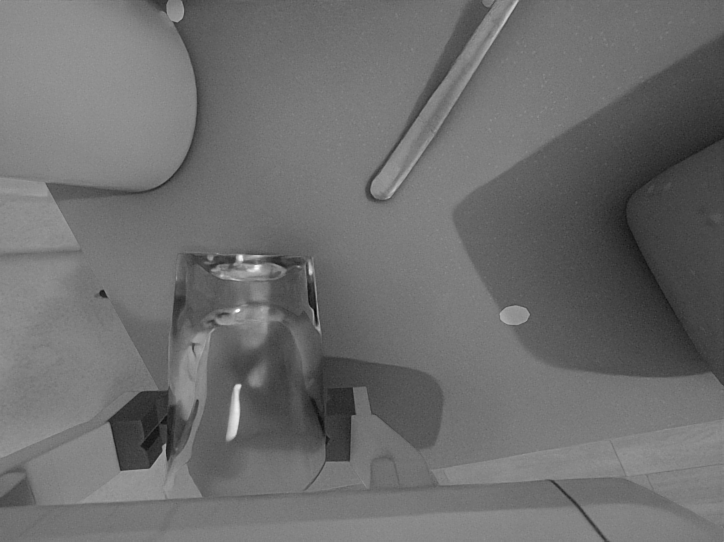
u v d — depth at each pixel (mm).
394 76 88
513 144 82
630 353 84
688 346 80
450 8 80
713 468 725
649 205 62
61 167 85
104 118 82
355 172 97
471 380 100
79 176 93
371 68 89
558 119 78
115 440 79
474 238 90
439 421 107
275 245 112
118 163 95
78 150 83
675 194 56
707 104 69
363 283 105
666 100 71
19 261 802
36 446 68
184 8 103
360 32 88
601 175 78
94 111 79
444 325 99
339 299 109
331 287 109
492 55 79
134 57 83
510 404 98
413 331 103
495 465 898
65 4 67
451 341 99
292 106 99
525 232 86
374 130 93
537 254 86
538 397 94
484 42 73
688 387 82
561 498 51
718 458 718
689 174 55
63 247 886
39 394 730
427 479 62
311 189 103
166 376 148
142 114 90
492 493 51
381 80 89
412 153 88
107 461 78
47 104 70
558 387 92
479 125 84
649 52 70
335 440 85
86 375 827
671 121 71
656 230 62
